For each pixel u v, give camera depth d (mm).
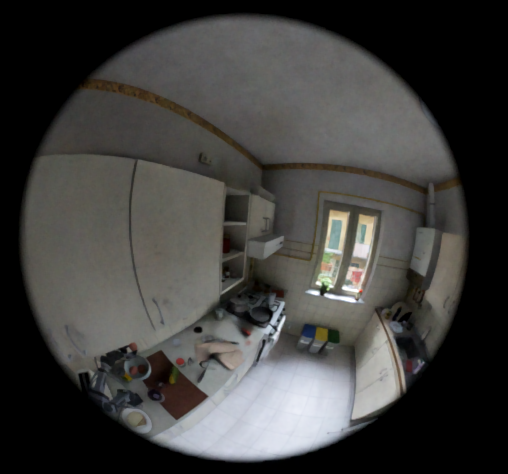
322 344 1160
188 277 523
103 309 191
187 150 705
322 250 1499
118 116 224
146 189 313
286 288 1721
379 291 963
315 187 1386
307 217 1494
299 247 1582
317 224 1435
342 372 698
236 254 870
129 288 290
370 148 585
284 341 1571
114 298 236
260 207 1060
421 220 509
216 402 429
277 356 1283
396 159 457
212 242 633
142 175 287
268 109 591
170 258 436
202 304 618
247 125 820
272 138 988
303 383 748
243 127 853
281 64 187
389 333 464
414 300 446
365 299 1083
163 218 390
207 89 397
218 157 973
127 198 264
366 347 716
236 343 810
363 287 1112
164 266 415
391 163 563
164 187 368
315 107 454
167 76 207
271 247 1036
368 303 1048
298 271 1612
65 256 96
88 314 134
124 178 239
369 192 1000
